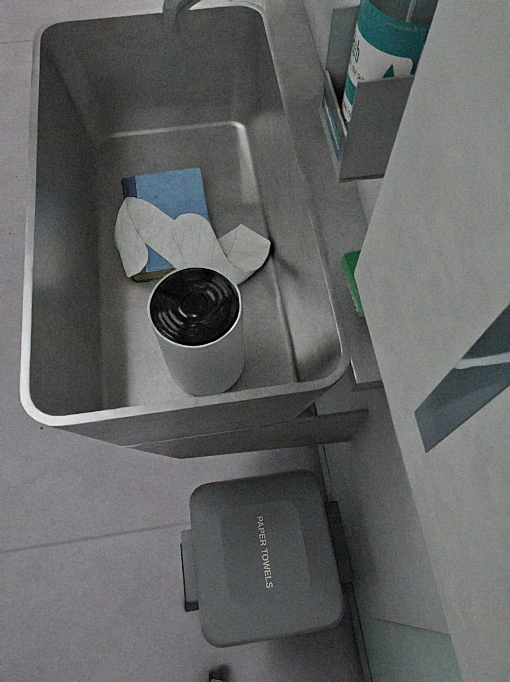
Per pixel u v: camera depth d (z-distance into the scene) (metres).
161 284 0.721
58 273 0.775
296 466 1.483
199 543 0.941
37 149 0.785
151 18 0.921
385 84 0.392
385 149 0.452
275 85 0.861
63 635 1.307
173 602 1.338
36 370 0.651
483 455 0.225
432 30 0.219
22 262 1.764
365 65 0.405
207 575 0.916
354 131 0.428
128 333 0.905
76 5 2.326
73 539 1.401
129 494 1.450
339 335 0.656
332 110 0.466
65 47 0.936
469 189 0.207
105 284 0.945
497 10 0.173
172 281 0.720
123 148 1.081
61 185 0.854
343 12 0.426
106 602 1.338
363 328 0.660
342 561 0.952
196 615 1.326
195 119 1.095
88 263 0.910
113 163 1.064
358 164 0.463
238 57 0.999
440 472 0.276
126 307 0.926
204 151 1.078
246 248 0.973
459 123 0.207
